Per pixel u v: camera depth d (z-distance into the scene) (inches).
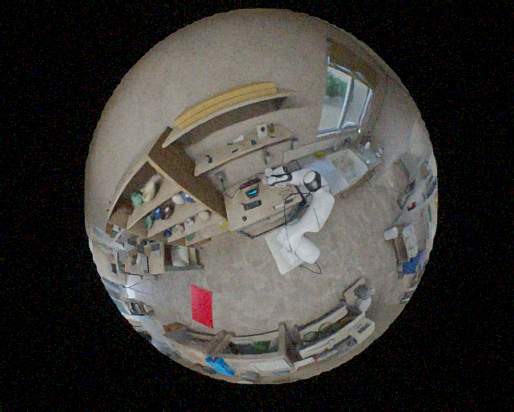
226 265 61.11
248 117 25.92
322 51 9.86
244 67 14.25
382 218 53.08
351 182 40.92
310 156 48.57
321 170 43.46
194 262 58.49
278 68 15.93
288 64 15.07
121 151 11.43
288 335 30.38
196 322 38.19
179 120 12.61
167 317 34.48
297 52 11.67
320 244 58.51
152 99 9.89
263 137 26.97
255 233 64.77
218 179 38.65
